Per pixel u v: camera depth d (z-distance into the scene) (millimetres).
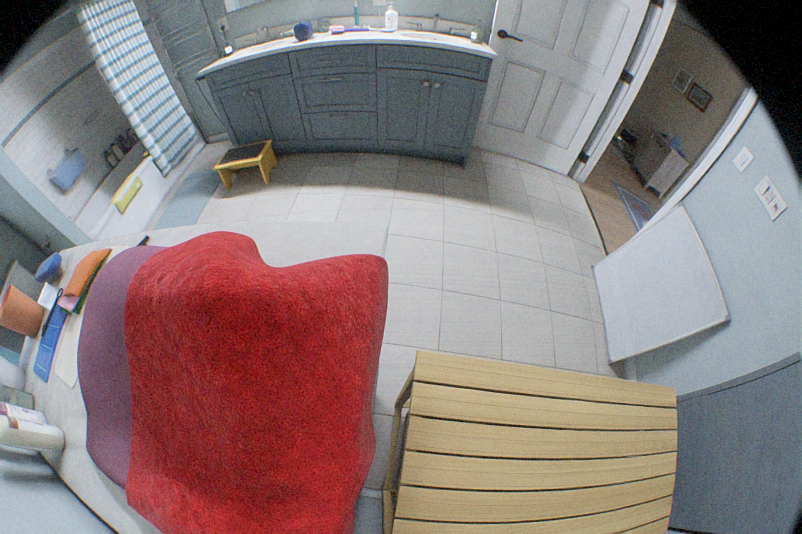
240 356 201
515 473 359
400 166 1545
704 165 338
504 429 382
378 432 1051
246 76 954
